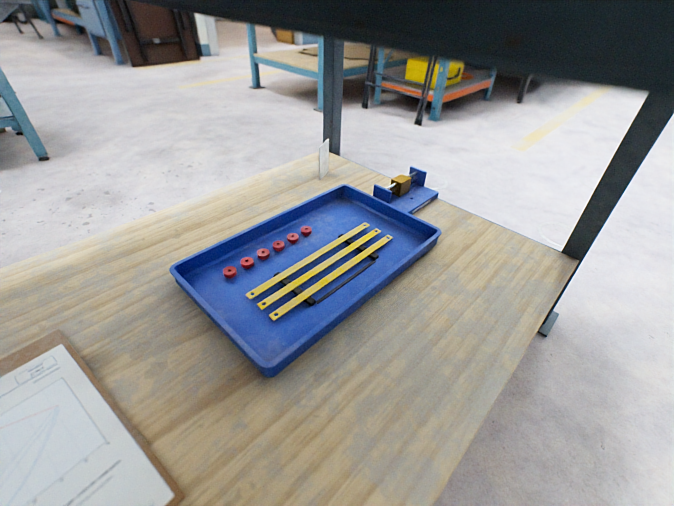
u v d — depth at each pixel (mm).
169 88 2255
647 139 538
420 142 1676
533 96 2483
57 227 1022
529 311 567
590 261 998
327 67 915
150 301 551
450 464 382
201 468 369
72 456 371
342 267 614
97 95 2064
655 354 751
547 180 1407
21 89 2069
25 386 430
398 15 209
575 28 156
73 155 1408
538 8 162
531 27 167
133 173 1309
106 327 508
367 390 447
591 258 1009
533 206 1235
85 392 425
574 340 771
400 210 733
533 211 1208
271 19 283
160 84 2323
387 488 361
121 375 449
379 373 467
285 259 640
